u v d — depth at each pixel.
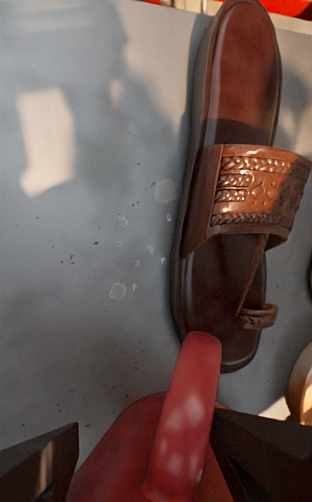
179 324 0.213
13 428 0.175
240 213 0.182
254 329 0.227
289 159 0.180
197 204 0.188
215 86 0.193
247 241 0.234
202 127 0.196
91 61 0.174
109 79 0.181
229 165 0.171
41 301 0.175
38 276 0.173
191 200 0.201
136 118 0.193
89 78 0.175
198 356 0.094
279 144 0.268
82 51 0.171
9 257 0.164
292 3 0.295
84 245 0.185
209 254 0.215
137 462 0.093
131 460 0.095
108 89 0.182
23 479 0.062
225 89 0.196
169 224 0.216
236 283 0.233
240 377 0.277
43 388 0.182
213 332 0.226
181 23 0.202
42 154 0.166
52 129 0.168
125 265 0.201
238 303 0.227
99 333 0.197
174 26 0.200
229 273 0.228
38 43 0.159
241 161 0.169
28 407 0.179
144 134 0.198
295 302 0.309
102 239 0.191
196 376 0.087
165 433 0.079
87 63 0.173
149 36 0.191
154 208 0.208
